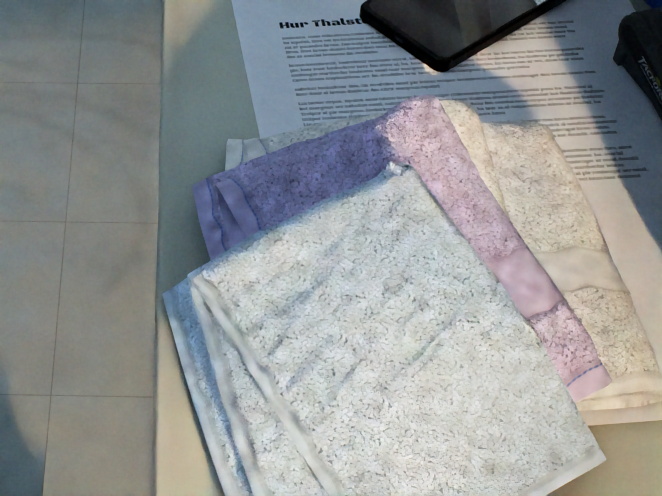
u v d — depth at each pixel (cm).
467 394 58.4
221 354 62.1
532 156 70.8
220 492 59.4
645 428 61.5
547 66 79.4
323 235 62.6
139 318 174.0
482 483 57.8
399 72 79.2
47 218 186.8
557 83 78.3
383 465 57.8
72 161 194.7
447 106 70.6
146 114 201.6
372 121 67.9
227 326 62.2
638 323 63.9
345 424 58.4
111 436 161.3
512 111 76.7
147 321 173.6
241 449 59.6
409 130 67.1
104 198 189.4
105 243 183.3
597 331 63.1
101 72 208.6
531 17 81.9
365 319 59.6
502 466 58.1
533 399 58.4
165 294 66.7
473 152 69.3
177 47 81.1
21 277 179.2
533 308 60.6
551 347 59.8
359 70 79.4
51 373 168.0
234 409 60.6
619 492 59.1
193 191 70.4
